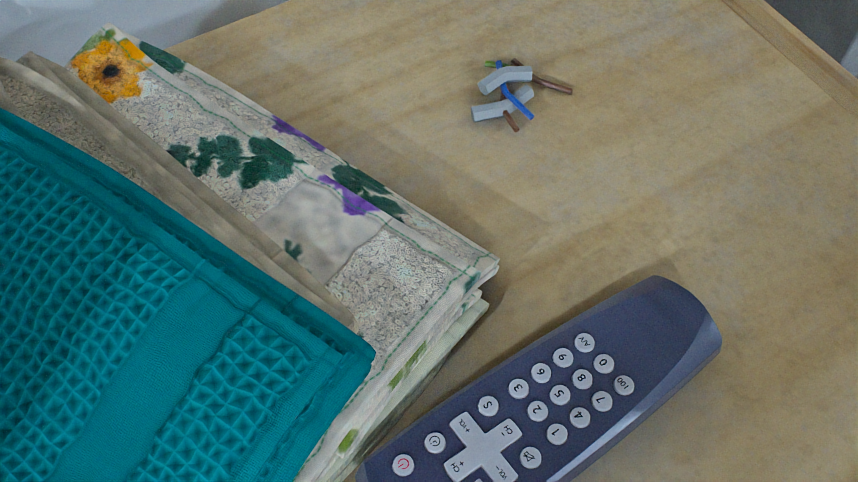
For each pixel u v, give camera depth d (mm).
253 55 468
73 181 346
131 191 348
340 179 395
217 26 532
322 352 314
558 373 347
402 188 422
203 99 408
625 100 455
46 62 417
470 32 480
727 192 424
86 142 377
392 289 353
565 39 478
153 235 333
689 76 465
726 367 373
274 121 415
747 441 355
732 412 362
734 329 383
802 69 495
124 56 420
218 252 336
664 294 367
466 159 432
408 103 451
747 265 401
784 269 400
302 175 385
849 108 479
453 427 333
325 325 323
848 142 442
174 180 372
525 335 380
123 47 422
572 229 410
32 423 319
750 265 401
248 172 384
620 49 475
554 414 337
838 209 419
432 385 366
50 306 327
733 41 480
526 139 440
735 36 482
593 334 357
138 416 311
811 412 363
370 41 475
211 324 316
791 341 380
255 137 397
